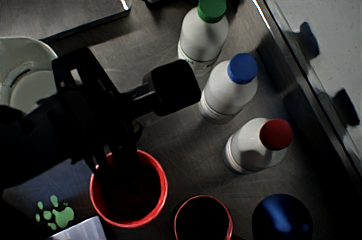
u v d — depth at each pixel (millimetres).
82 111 270
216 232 571
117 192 568
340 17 447
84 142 255
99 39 639
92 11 648
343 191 565
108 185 378
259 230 568
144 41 646
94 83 313
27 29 628
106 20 632
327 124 552
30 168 264
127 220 503
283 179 605
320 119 553
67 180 573
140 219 499
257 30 626
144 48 643
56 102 254
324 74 524
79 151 257
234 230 577
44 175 572
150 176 575
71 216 559
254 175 603
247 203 590
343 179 552
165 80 346
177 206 548
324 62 513
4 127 262
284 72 594
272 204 576
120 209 562
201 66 586
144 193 571
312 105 558
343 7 436
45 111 257
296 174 609
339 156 541
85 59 373
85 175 578
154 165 512
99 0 655
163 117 614
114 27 648
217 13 471
